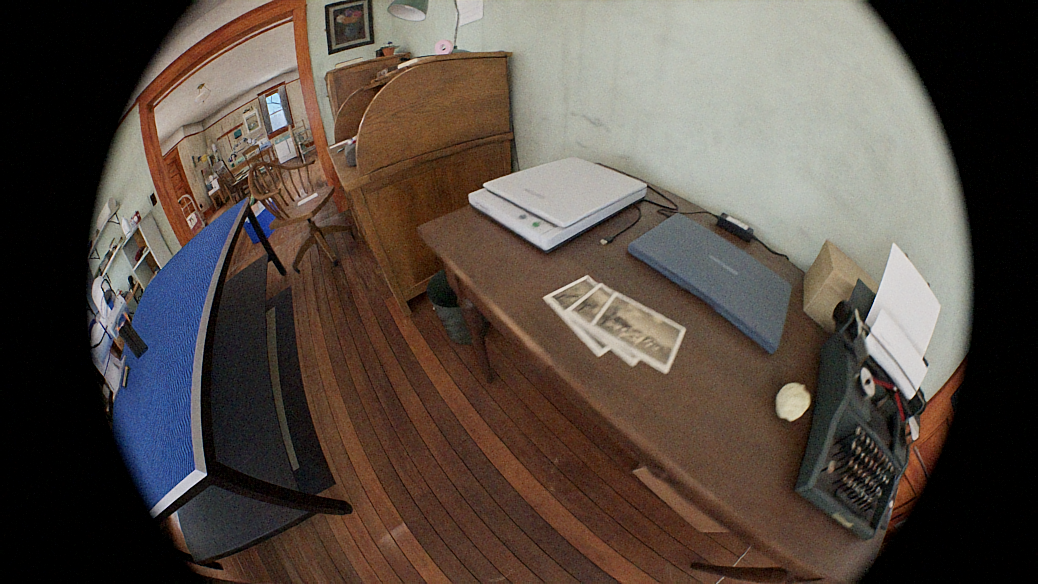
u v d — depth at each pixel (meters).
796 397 0.219
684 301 0.404
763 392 0.275
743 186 0.559
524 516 0.692
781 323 0.334
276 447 0.554
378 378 1.051
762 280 0.411
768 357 0.314
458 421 0.943
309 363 1.063
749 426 0.245
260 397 0.671
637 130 0.728
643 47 0.537
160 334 0.289
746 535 0.204
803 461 0.178
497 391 1.041
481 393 1.033
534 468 0.821
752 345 0.334
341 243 1.809
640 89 0.635
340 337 1.193
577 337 0.358
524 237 0.505
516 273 0.449
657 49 0.513
